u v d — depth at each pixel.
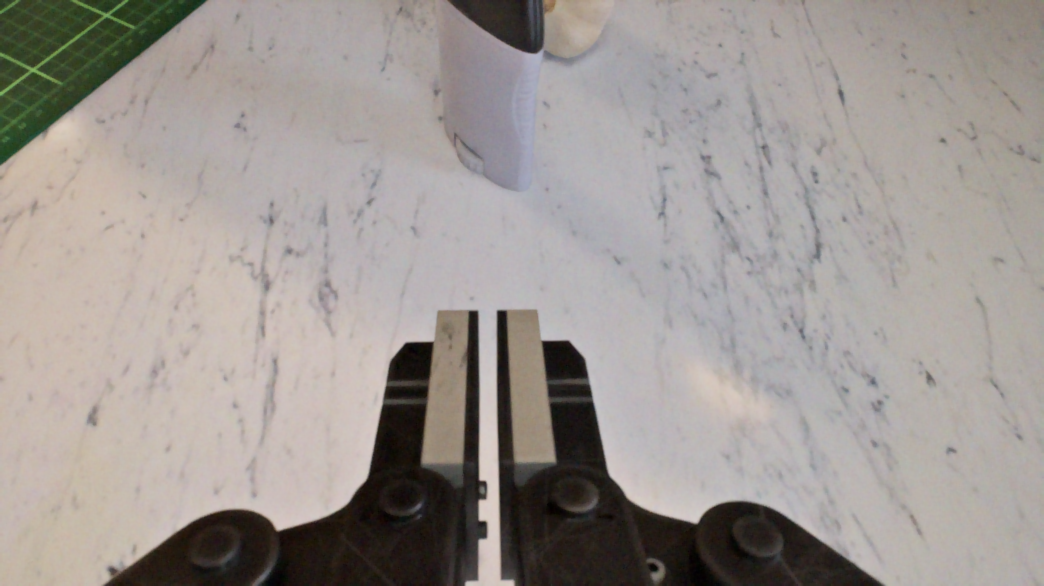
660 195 0.329
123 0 0.388
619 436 0.267
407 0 0.398
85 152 0.333
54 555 0.240
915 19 0.401
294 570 0.075
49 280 0.296
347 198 0.323
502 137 0.301
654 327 0.292
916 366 0.286
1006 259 0.315
